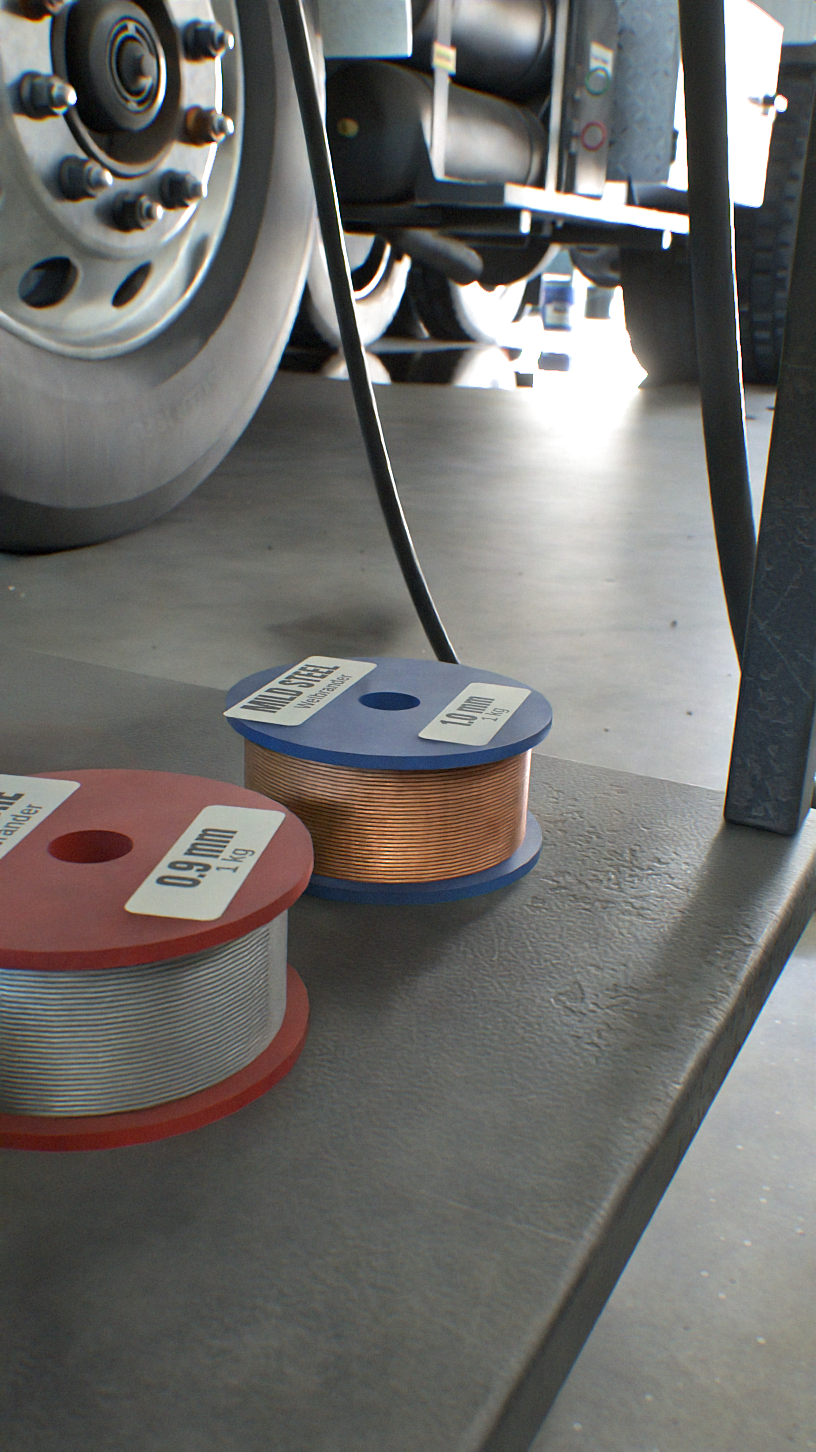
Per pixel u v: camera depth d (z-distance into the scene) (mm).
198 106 1563
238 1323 233
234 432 1826
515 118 2639
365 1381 222
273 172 1776
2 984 271
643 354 4821
